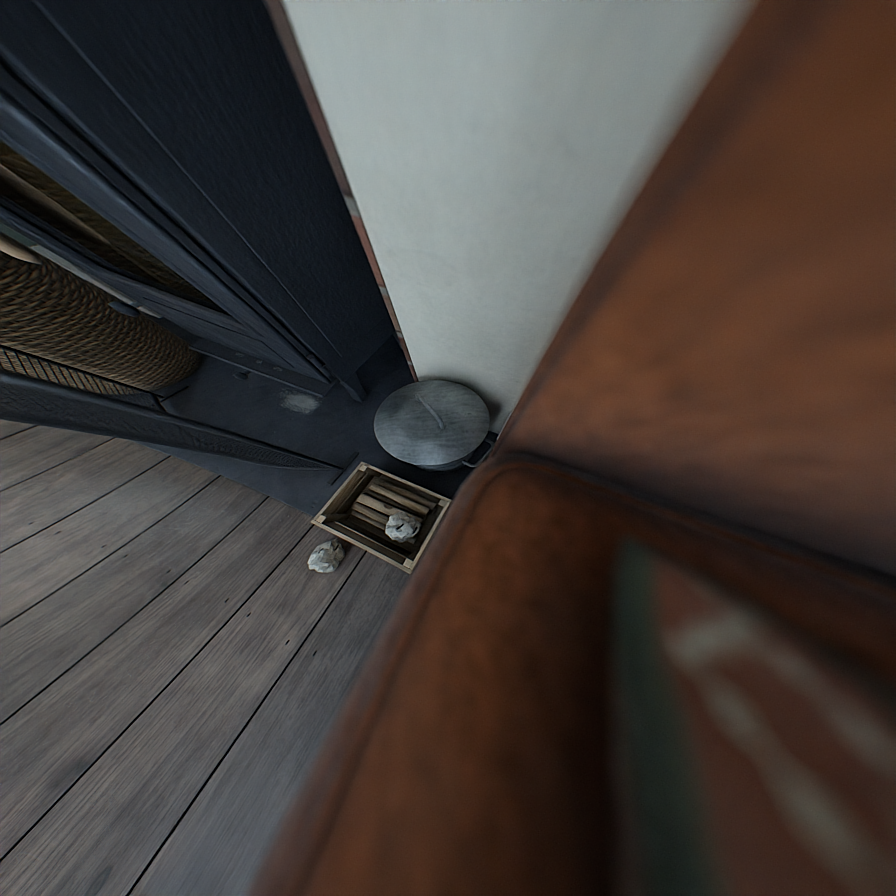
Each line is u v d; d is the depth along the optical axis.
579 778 0.082
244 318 0.375
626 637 0.060
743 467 0.093
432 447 0.344
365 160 0.205
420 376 0.481
